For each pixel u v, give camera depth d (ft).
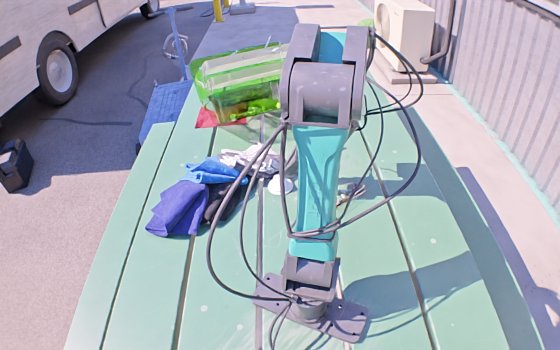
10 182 6.425
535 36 4.879
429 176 2.557
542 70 4.906
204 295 1.924
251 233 2.276
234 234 2.280
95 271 3.201
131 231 3.618
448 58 8.737
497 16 5.928
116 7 12.885
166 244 2.248
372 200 2.416
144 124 7.072
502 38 6.026
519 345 2.174
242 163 2.559
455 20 7.936
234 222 2.365
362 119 3.270
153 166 4.523
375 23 10.125
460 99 8.120
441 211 2.263
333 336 1.647
